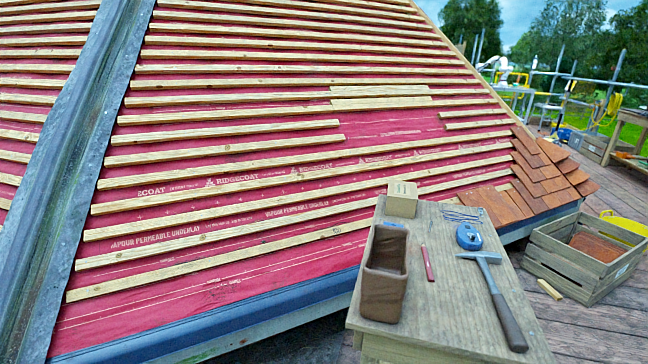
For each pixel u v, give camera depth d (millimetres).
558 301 1685
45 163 1089
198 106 1446
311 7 2062
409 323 606
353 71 1911
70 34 1587
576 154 4600
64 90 1312
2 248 997
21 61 1564
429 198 1690
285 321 1217
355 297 670
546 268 1818
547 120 6021
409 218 1013
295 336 1538
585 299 1637
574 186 2158
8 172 1200
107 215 1112
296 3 2011
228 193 1308
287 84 1678
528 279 1859
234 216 1279
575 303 1670
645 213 2753
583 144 4601
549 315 1588
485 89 2357
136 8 1559
